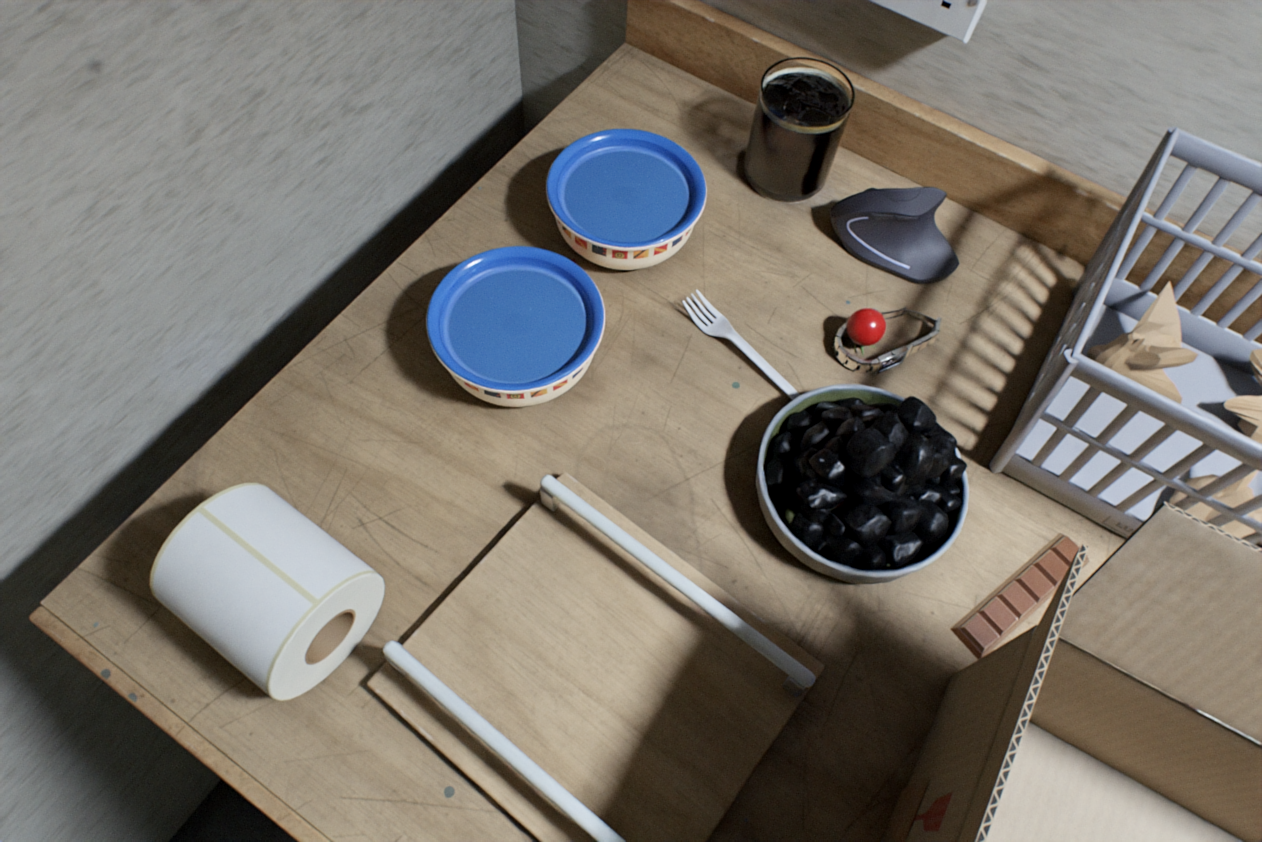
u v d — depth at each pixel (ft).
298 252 2.886
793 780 1.840
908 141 2.602
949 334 2.426
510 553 2.011
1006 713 1.432
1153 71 2.125
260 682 1.679
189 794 4.244
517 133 3.691
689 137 2.745
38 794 3.192
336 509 2.083
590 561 2.011
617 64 2.893
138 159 2.180
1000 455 2.147
